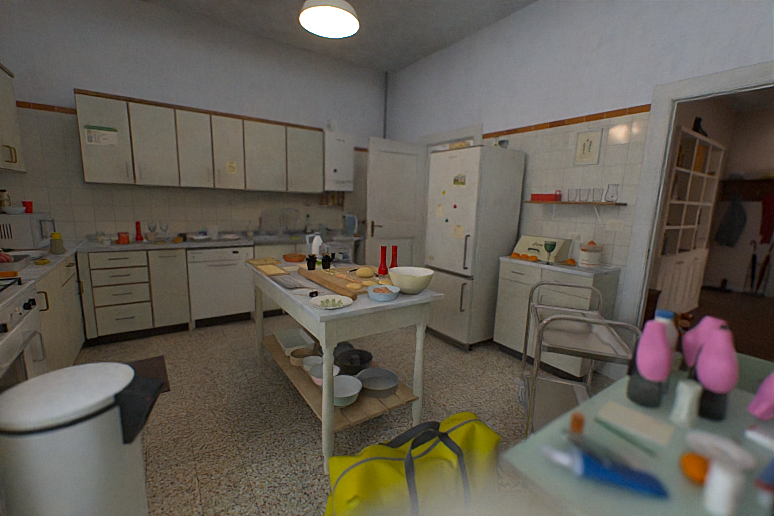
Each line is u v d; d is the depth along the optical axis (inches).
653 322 37.00
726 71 78.85
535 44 117.15
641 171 93.84
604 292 96.44
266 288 88.20
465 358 114.42
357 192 186.06
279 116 156.52
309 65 160.60
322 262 91.38
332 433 62.73
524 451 30.44
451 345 124.59
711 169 176.24
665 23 87.90
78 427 39.12
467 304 114.41
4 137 90.00
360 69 175.65
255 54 146.83
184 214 141.19
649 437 32.47
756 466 29.54
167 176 124.84
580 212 108.68
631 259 97.28
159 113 120.57
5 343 52.72
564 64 109.59
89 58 117.67
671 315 39.36
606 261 103.38
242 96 146.53
